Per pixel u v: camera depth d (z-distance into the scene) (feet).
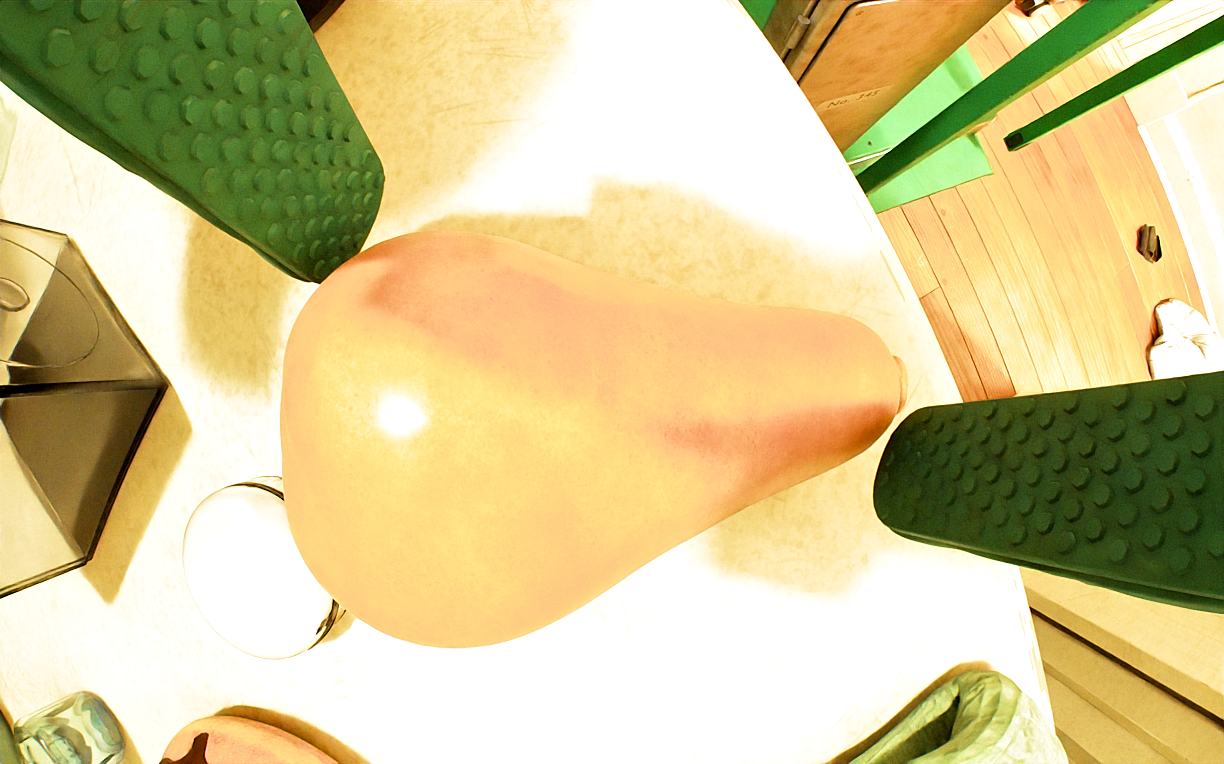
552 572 0.214
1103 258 3.400
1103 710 1.270
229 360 0.397
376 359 0.188
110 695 0.405
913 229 3.363
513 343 0.207
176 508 0.400
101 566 0.400
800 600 0.412
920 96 2.611
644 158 0.399
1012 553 0.195
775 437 0.272
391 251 0.229
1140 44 3.347
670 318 0.264
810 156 0.401
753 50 0.399
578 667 0.410
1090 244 3.394
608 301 0.247
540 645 0.409
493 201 0.398
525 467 0.199
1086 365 3.422
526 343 0.209
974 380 3.403
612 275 0.287
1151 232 3.322
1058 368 3.416
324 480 0.189
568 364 0.215
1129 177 3.385
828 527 0.410
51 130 0.382
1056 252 3.389
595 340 0.228
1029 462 0.206
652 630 0.410
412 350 0.191
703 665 0.412
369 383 0.185
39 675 0.402
